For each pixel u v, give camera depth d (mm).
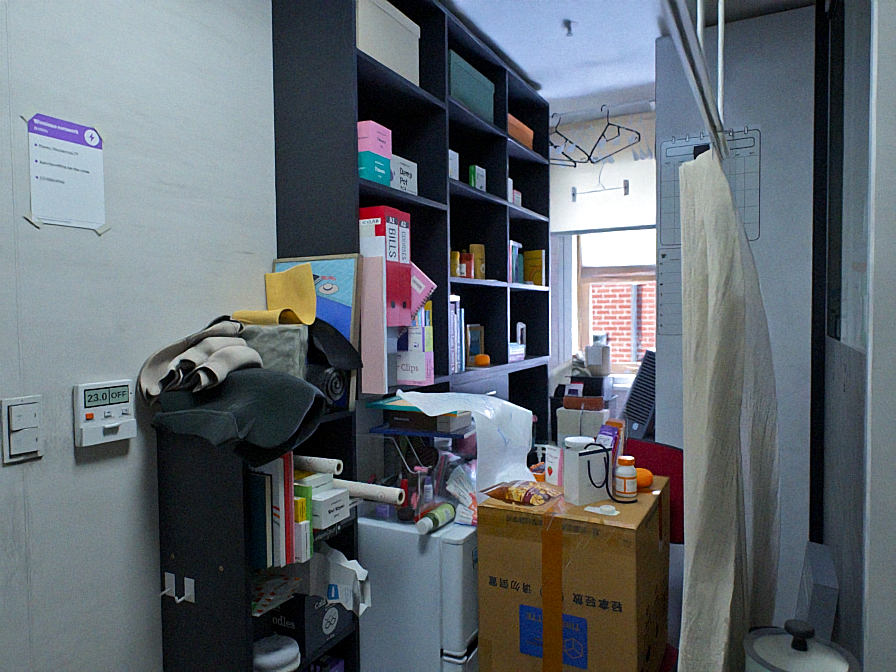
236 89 1647
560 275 3660
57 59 1236
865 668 1102
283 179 1759
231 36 1630
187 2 1507
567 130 3484
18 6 1171
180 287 1496
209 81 1568
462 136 2565
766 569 1241
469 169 2482
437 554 1585
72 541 1270
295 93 1727
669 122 2396
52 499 1234
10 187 1162
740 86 2278
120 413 1341
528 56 2640
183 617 1416
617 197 3400
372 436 2220
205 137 1558
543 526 1501
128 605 1382
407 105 2061
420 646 1619
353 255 1627
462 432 1669
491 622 1577
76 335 1274
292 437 1341
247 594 1327
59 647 1249
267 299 1739
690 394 1215
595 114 3420
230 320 1539
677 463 1913
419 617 1617
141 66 1399
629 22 2341
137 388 1384
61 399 1248
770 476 1228
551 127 3518
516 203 2890
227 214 1623
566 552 1477
